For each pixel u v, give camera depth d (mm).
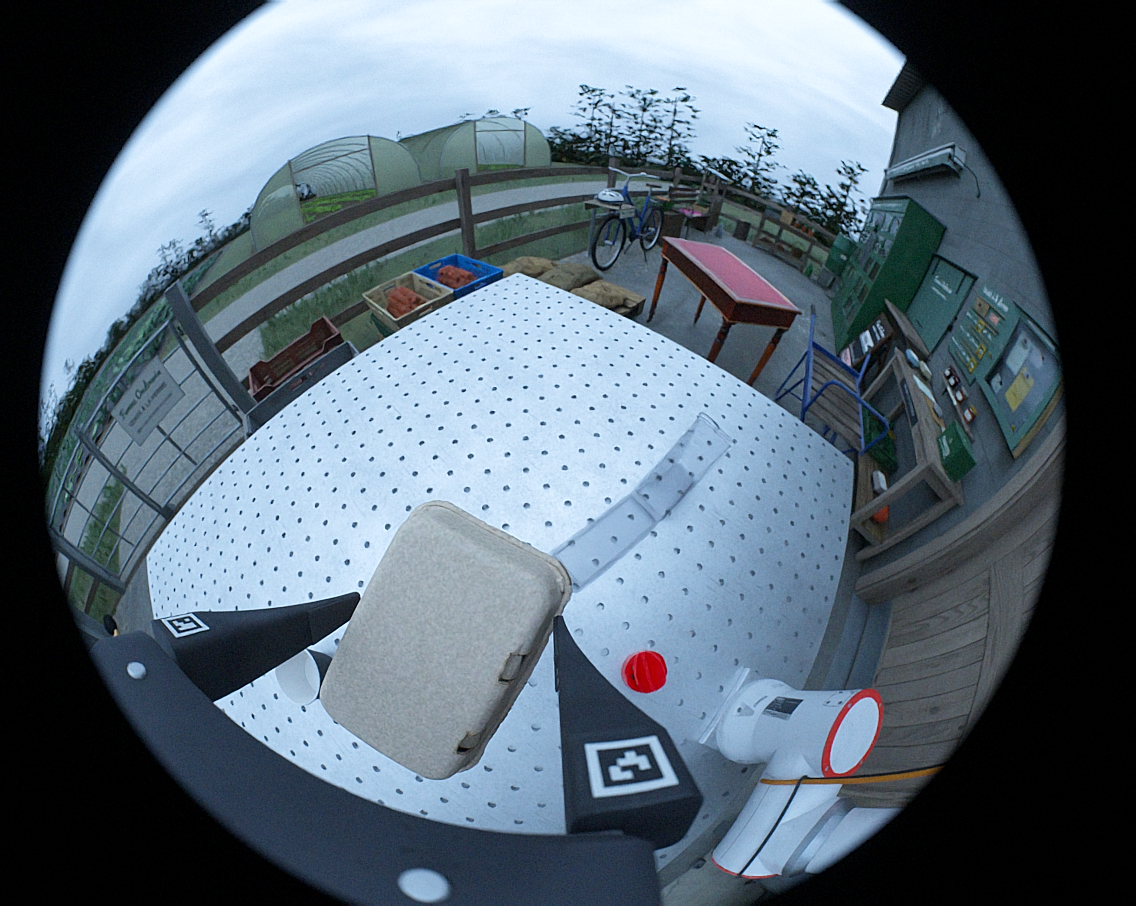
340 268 1543
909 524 770
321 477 514
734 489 532
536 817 190
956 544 409
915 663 351
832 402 1212
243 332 1197
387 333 1727
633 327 861
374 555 434
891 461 1139
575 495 522
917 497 828
